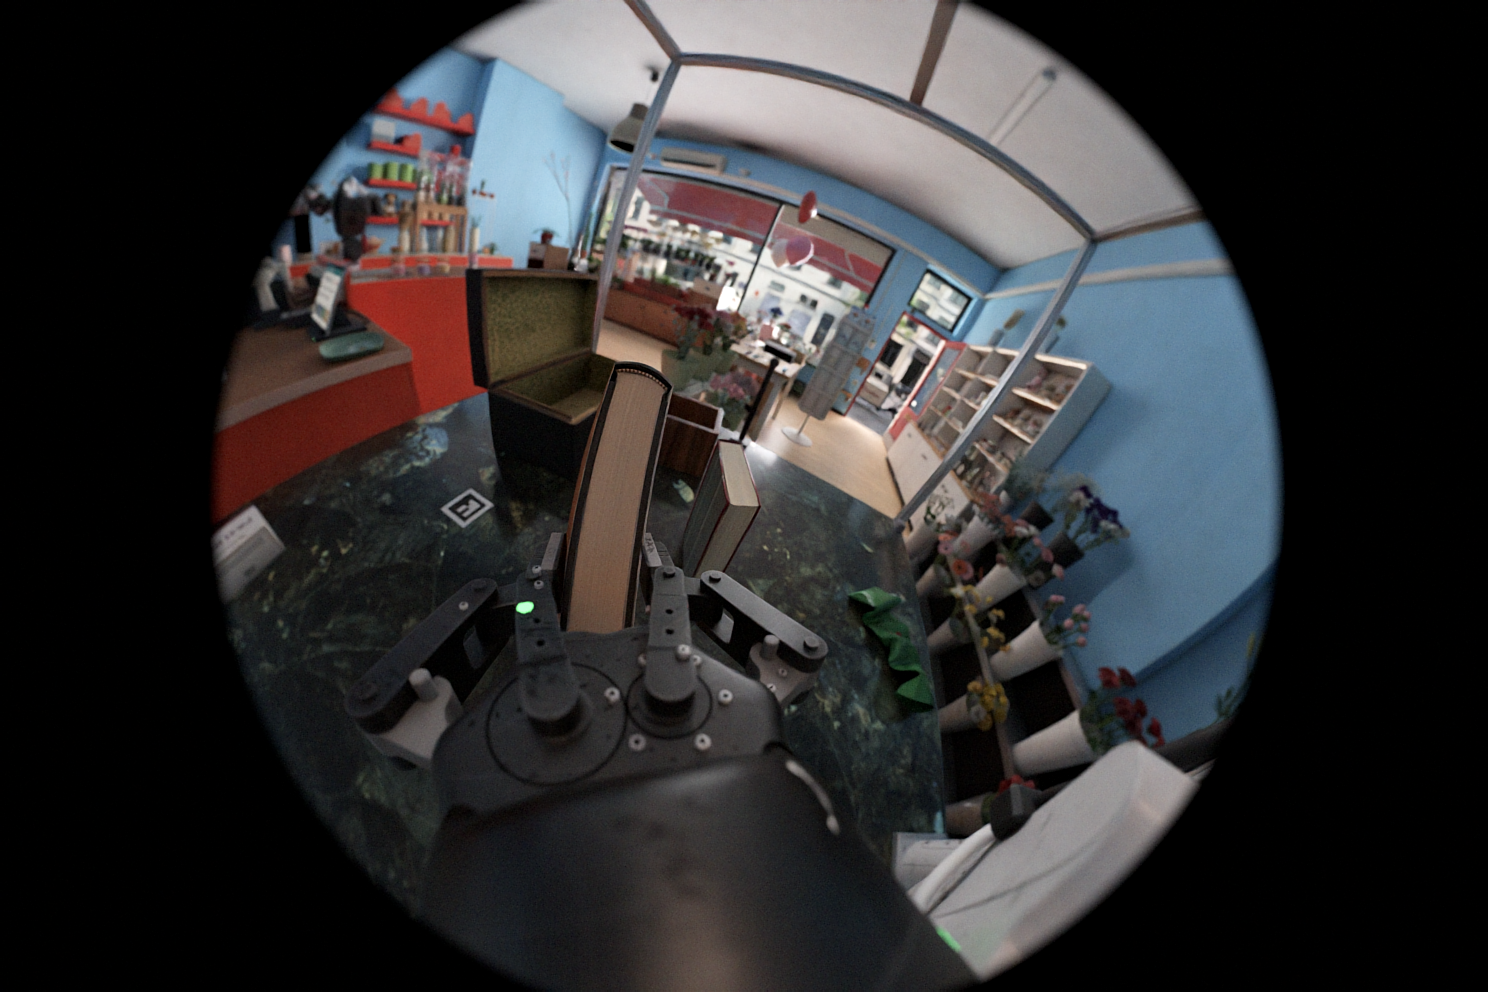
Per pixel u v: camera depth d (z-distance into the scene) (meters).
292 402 0.185
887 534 0.838
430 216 1.786
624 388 0.139
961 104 0.919
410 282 0.798
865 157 2.265
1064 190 1.036
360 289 0.582
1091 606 0.858
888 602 0.531
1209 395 0.459
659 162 3.428
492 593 0.073
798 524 0.696
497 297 0.363
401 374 0.403
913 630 0.560
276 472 0.180
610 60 1.255
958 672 1.132
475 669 0.061
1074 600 1.045
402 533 0.276
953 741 0.912
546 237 1.527
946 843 0.182
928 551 1.919
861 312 2.357
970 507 1.947
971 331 3.562
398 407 0.427
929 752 0.342
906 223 3.166
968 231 2.634
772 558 0.574
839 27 0.662
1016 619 1.126
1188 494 0.557
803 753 0.305
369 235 1.303
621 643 0.072
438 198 1.353
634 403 0.142
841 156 2.451
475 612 0.064
